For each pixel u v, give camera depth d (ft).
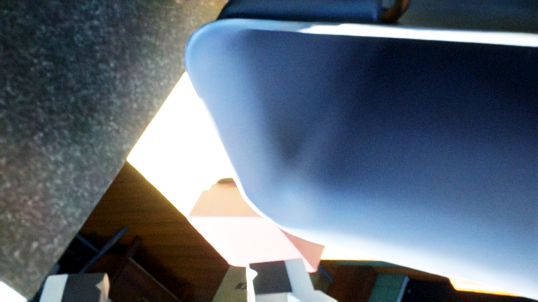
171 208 8.271
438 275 6.614
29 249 0.833
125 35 0.981
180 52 1.036
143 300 9.355
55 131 0.885
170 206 8.236
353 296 6.924
